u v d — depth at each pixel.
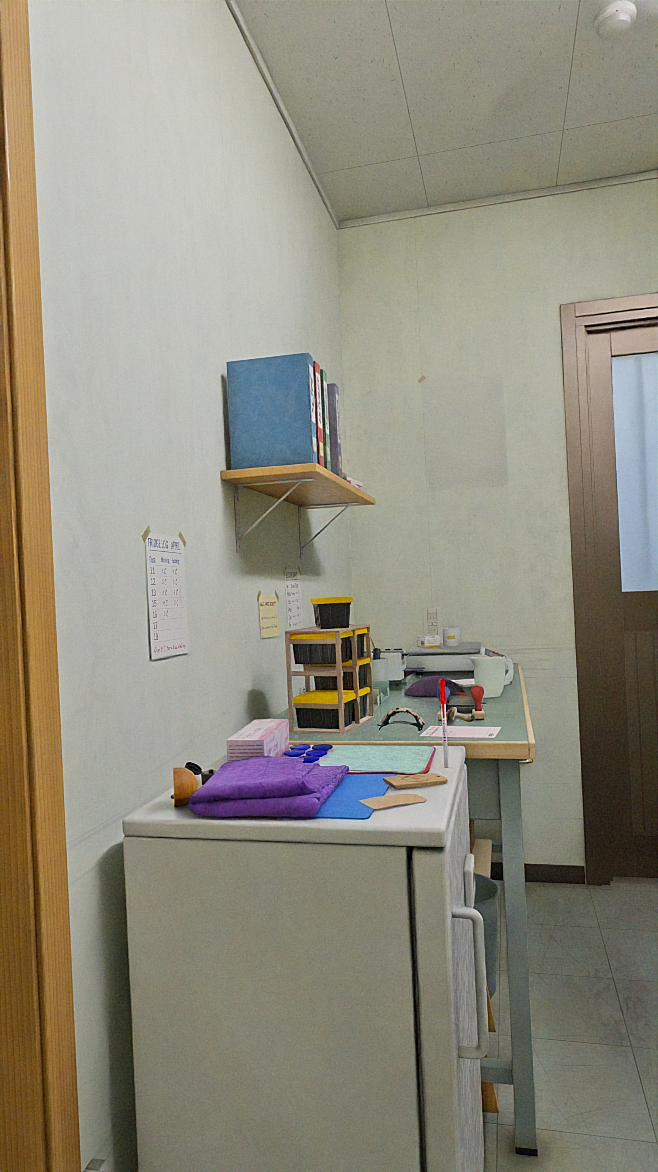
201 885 1.000
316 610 1.626
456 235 2.742
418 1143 0.936
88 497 1.056
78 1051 0.972
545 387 2.674
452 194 2.675
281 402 1.551
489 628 2.728
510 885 1.423
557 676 2.675
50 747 0.925
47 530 0.939
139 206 1.251
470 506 2.740
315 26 1.843
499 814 1.436
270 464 1.557
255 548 1.754
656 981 2.004
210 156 1.583
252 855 0.982
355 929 0.951
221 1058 0.995
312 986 0.965
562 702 2.671
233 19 1.771
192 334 1.446
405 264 2.786
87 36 1.110
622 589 2.688
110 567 1.106
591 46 1.957
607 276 2.622
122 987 1.086
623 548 2.686
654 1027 1.802
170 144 1.385
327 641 1.551
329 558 2.489
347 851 0.952
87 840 1.015
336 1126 0.959
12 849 0.892
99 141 1.131
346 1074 0.956
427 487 2.776
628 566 2.683
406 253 2.785
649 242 2.589
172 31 1.417
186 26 1.486
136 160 1.247
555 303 2.663
